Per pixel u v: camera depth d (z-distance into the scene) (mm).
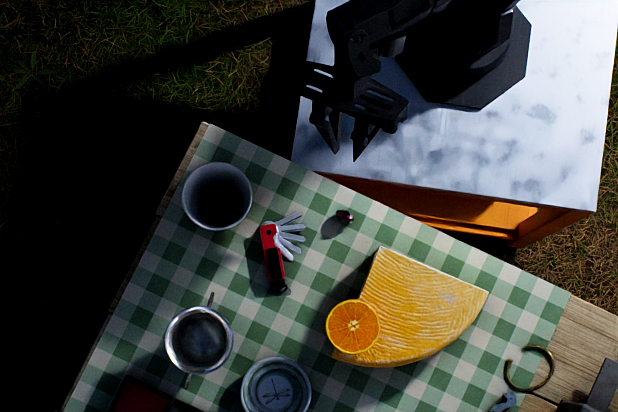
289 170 1648
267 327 1618
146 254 1627
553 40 1839
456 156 1812
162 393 1588
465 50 1749
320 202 1643
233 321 1618
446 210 2264
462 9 1697
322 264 1632
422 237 1640
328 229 1638
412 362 1572
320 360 1614
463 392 1613
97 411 1598
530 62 1834
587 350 1625
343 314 1530
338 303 1625
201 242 1631
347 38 1355
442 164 1809
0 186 2396
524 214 2266
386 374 1614
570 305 1633
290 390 1600
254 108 2423
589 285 2401
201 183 1589
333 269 1631
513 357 1621
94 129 2414
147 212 2394
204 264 1628
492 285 1634
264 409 1595
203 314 1564
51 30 2440
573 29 1843
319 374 1612
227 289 1624
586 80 1832
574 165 1814
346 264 1632
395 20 1384
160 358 1609
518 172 1811
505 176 1809
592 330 1629
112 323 1614
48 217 2389
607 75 1834
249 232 1635
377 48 1402
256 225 1636
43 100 2417
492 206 2267
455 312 1564
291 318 1621
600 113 1826
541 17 1844
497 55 1750
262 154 1650
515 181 1809
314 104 1475
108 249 2373
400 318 1561
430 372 1616
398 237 1639
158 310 1618
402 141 1813
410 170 1807
